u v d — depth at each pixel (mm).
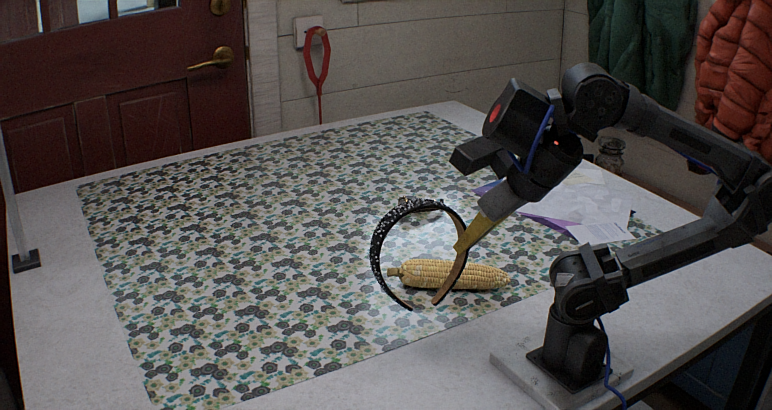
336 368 917
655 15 1912
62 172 1652
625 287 794
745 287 1083
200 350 946
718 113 1680
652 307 1039
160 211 1352
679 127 711
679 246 788
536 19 2334
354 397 866
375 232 870
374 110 2120
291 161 1586
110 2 1543
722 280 1106
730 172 733
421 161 1584
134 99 1697
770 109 1564
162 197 1413
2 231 1605
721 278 1112
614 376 864
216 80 1796
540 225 1296
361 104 2085
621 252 824
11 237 1251
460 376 903
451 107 1966
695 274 1127
